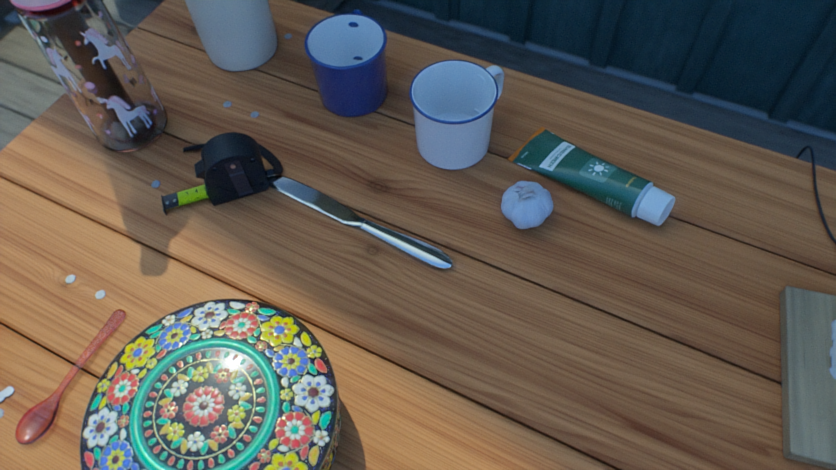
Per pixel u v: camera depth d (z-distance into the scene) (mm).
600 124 715
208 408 477
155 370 497
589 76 1817
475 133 644
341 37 736
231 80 778
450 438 536
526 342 579
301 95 759
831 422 514
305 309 606
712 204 651
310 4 1843
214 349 506
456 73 677
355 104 716
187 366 498
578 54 1849
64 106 766
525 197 615
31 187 702
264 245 647
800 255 615
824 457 500
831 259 611
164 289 624
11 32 2029
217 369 495
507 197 626
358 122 732
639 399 547
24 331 607
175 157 715
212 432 468
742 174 670
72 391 572
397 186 680
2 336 604
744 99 1710
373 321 596
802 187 658
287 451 465
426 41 1925
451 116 723
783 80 1615
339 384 565
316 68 688
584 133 709
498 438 534
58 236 664
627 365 563
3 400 569
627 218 646
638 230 638
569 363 566
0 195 697
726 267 612
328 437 476
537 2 1776
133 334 600
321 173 694
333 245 644
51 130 746
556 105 734
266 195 681
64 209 683
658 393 549
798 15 1471
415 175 687
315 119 738
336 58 757
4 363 589
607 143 700
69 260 647
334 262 633
